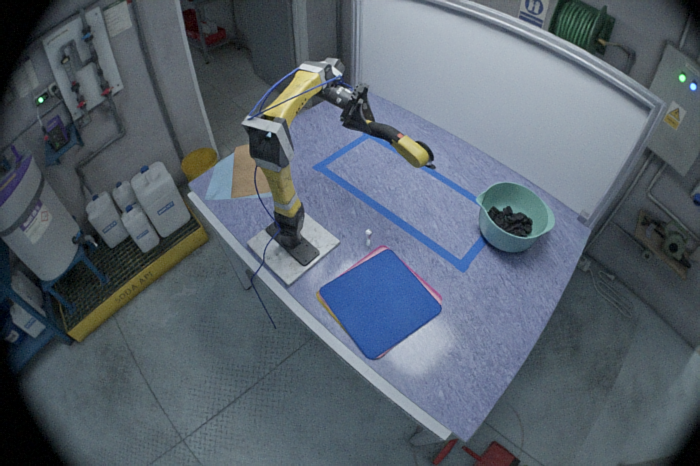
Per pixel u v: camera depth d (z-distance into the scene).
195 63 3.798
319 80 0.833
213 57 3.873
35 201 1.109
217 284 1.952
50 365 1.430
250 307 1.876
